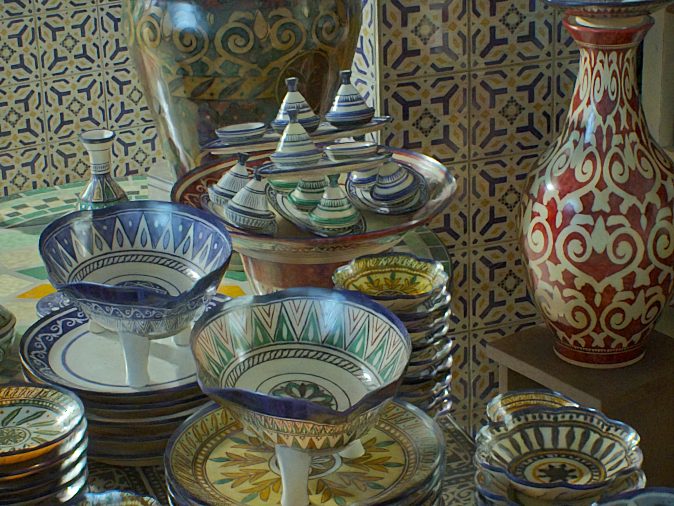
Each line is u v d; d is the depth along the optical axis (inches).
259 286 71.05
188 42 83.56
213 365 53.59
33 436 54.89
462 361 112.23
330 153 68.93
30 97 150.71
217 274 57.82
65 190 103.76
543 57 106.67
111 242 63.90
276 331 56.08
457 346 111.68
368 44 103.04
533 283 98.58
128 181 104.99
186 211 63.26
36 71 150.20
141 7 85.11
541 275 97.37
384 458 53.81
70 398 56.02
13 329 79.61
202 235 62.47
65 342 62.65
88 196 91.56
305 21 83.90
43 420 55.88
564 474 46.93
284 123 71.34
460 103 105.63
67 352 61.86
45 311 84.46
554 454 48.05
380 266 60.83
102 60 153.19
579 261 95.07
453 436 61.39
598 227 94.30
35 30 149.10
